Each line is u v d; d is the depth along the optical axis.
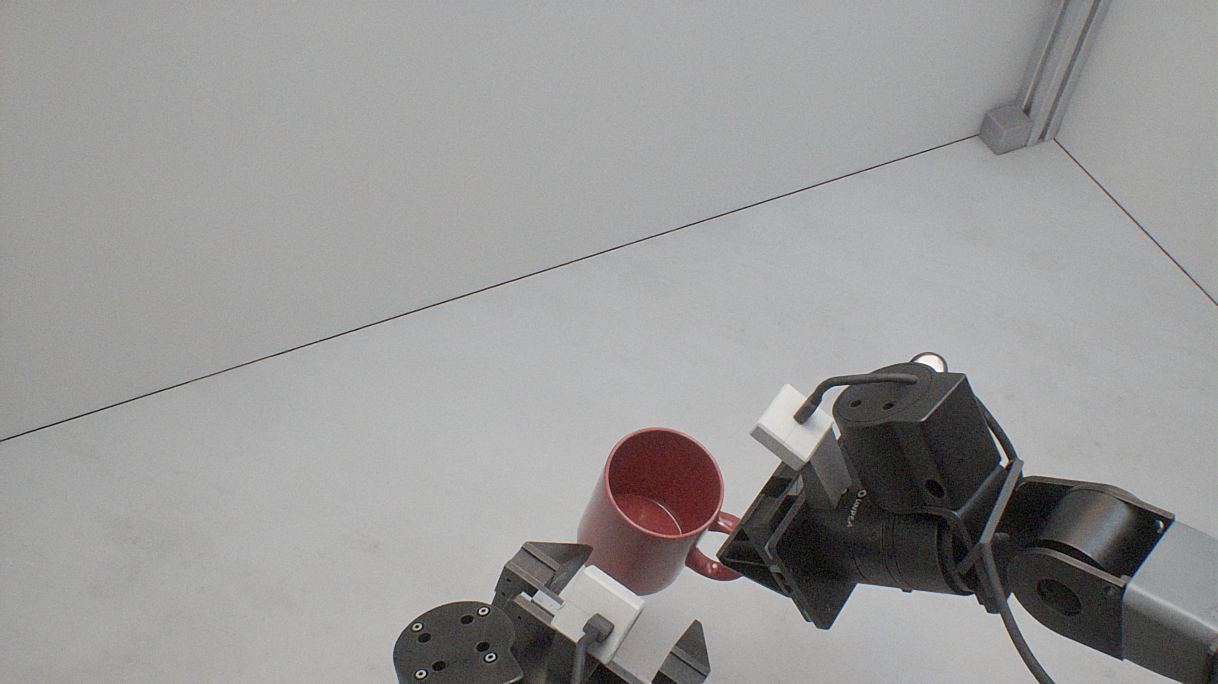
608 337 1.211
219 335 1.128
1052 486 0.672
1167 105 1.254
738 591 1.046
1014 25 1.305
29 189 0.932
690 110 1.183
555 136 1.131
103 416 1.126
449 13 0.981
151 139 0.946
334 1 0.928
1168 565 0.599
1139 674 1.015
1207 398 1.197
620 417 1.152
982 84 1.355
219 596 1.021
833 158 1.335
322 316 1.169
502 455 1.120
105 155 0.939
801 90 1.232
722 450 1.134
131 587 1.023
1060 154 1.407
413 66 1.004
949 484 0.649
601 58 1.086
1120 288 1.282
